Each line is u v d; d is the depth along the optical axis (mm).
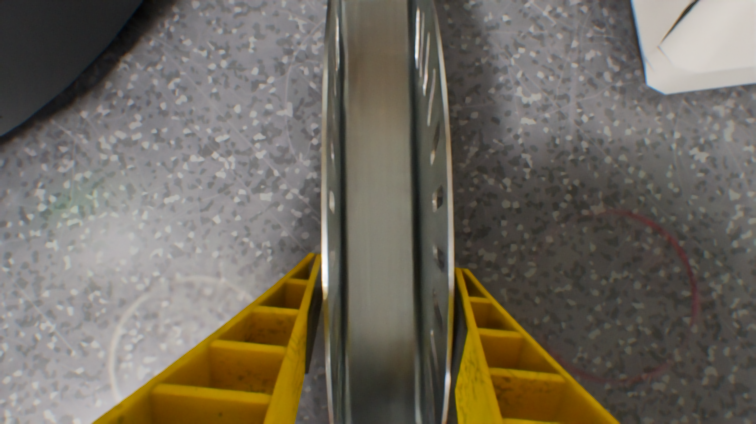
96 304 200
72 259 202
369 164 205
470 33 216
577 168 210
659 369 201
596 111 213
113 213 205
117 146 208
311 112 211
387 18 212
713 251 206
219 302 201
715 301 204
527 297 203
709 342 202
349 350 196
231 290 202
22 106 183
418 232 198
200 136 209
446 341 132
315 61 213
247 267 203
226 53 213
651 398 199
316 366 199
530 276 204
